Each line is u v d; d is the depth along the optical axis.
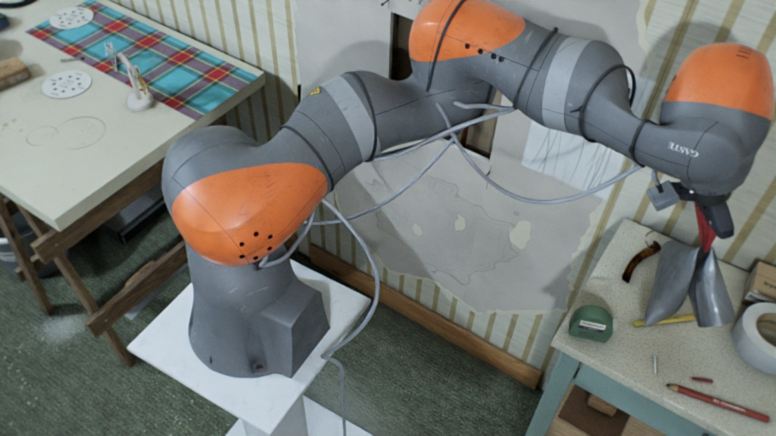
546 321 1.833
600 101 0.871
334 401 2.013
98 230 2.447
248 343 1.132
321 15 1.596
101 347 2.113
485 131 1.644
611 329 1.166
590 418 1.526
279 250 1.108
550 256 1.662
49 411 1.960
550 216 1.575
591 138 0.925
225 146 0.925
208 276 1.060
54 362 2.071
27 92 1.707
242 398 1.146
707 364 1.178
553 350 1.899
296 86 1.821
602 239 1.526
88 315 2.193
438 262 1.954
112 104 1.685
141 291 1.990
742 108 0.787
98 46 1.856
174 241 2.423
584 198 1.480
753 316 1.194
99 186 1.485
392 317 2.228
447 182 1.710
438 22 0.958
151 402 1.991
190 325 1.230
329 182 0.973
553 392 1.355
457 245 1.851
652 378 1.155
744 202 1.260
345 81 0.976
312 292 1.122
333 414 1.969
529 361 2.002
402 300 2.177
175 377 1.171
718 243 1.351
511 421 1.988
